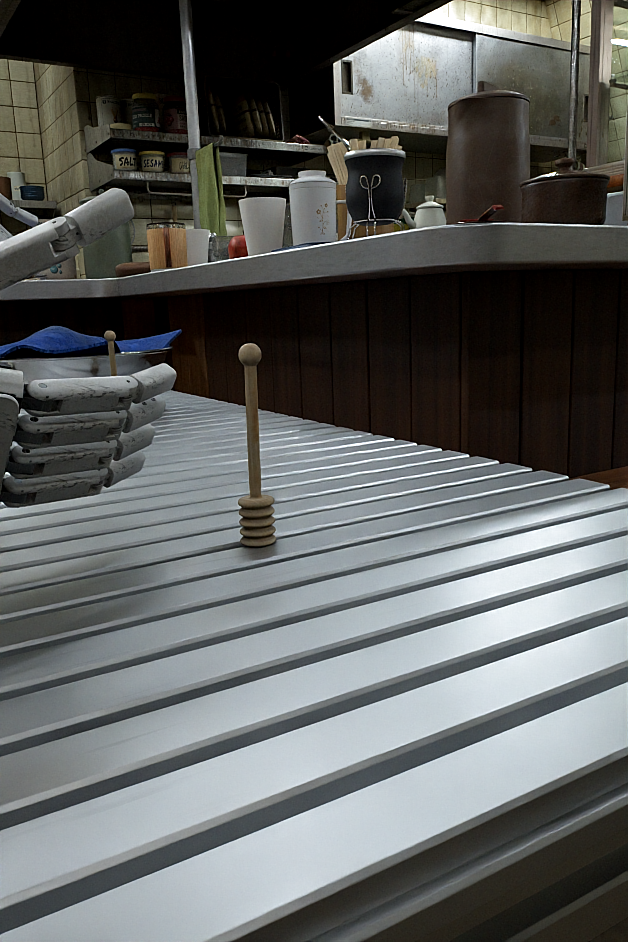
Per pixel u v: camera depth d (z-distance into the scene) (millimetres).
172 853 194
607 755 220
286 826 196
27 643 313
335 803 204
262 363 1405
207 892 174
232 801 206
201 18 2946
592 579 370
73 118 2836
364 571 379
